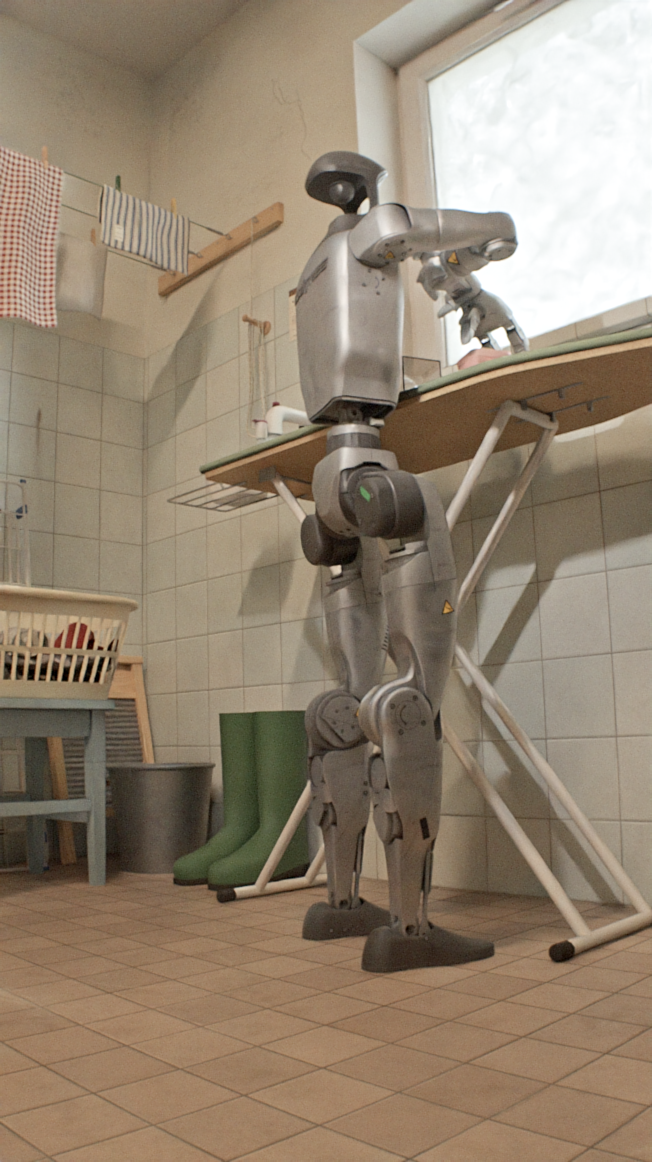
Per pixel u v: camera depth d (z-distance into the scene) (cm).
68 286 253.1
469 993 112.5
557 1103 75.8
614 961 123.7
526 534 185.3
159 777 224.3
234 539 253.0
